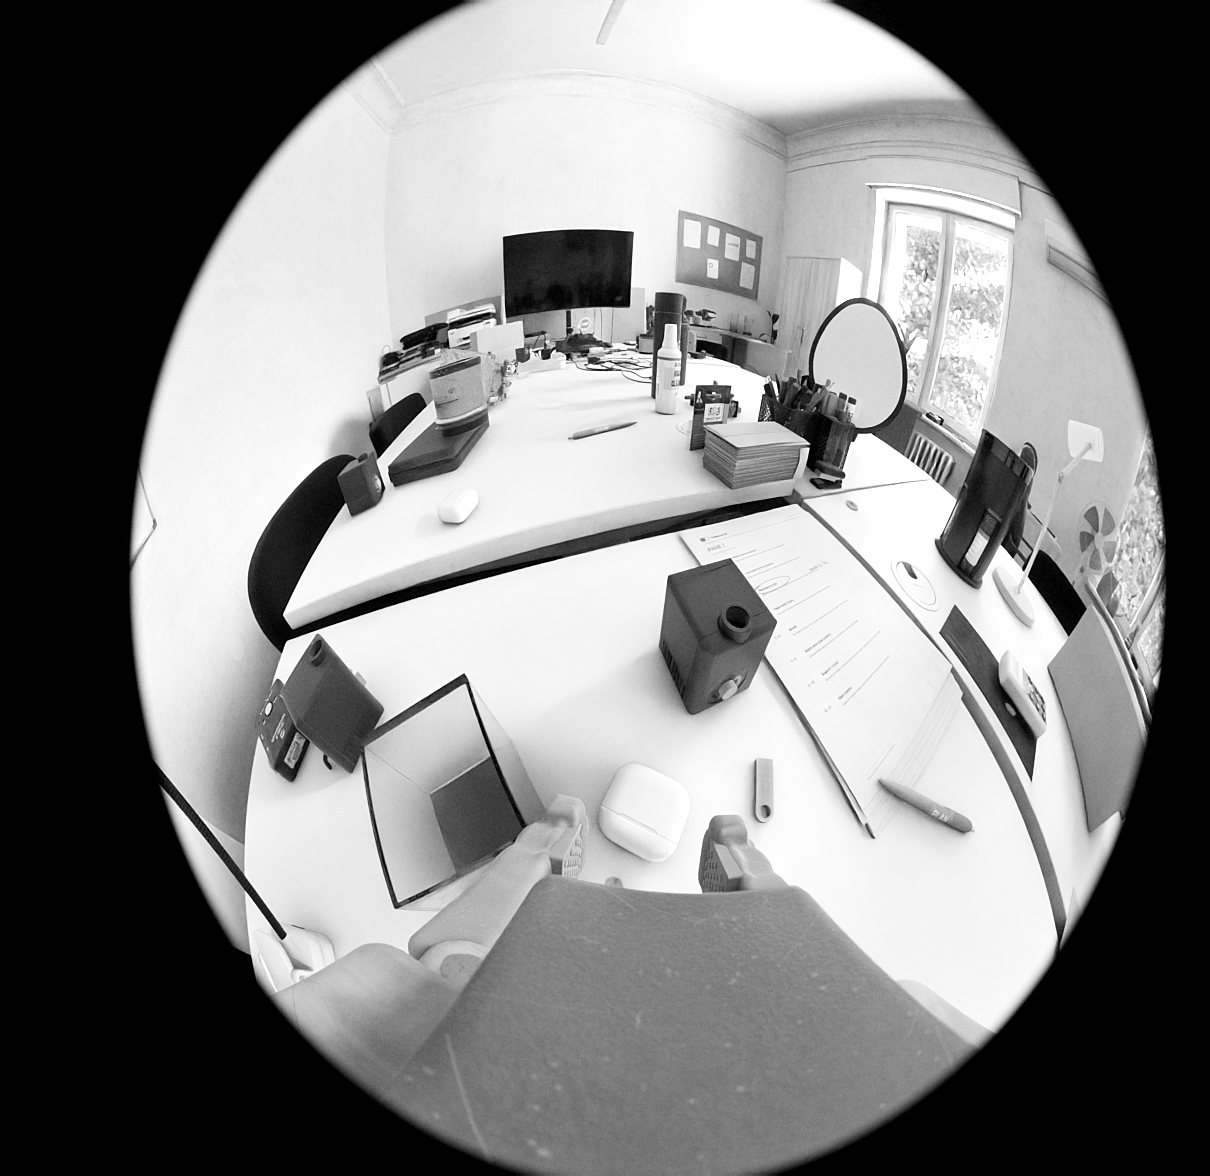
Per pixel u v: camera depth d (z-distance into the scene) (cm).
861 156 82.7
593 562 30.7
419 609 24.9
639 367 116.6
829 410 44.1
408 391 118.6
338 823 10.0
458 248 155.8
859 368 56.6
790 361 263.7
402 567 25.2
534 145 113.4
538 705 20.1
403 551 26.9
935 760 15.5
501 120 79.5
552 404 64.6
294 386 63.5
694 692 18.5
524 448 45.2
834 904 10.6
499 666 21.9
